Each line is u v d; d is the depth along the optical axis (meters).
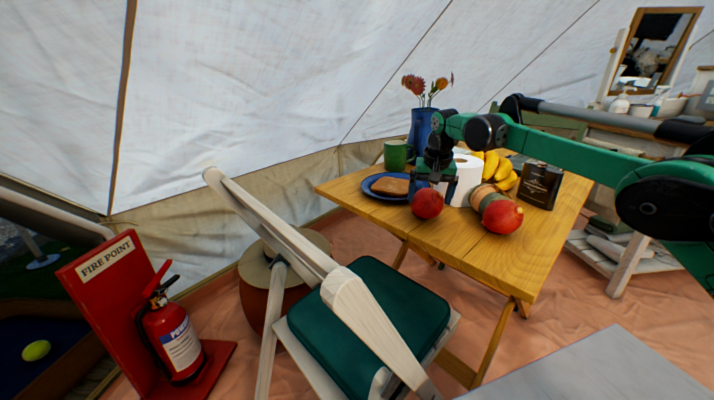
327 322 0.594
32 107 0.510
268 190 1.395
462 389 0.882
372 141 1.836
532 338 1.039
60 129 0.564
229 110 0.721
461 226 0.557
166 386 0.897
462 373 0.828
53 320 1.107
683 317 1.110
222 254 1.278
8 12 0.373
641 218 0.191
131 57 0.459
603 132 1.209
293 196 1.539
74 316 1.116
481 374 0.792
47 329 1.060
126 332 0.794
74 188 0.750
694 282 1.285
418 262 1.476
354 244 1.649
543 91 1.765
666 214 0.178
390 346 0.294
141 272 0.839
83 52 0.436
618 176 0.240
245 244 1.368
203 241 1.191
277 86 0.732
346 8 0.612
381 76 1.086
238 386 0.911
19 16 0.379
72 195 0.778
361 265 0.768
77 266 0.666
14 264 1.569
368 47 0.811
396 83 1.238
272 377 0.935
